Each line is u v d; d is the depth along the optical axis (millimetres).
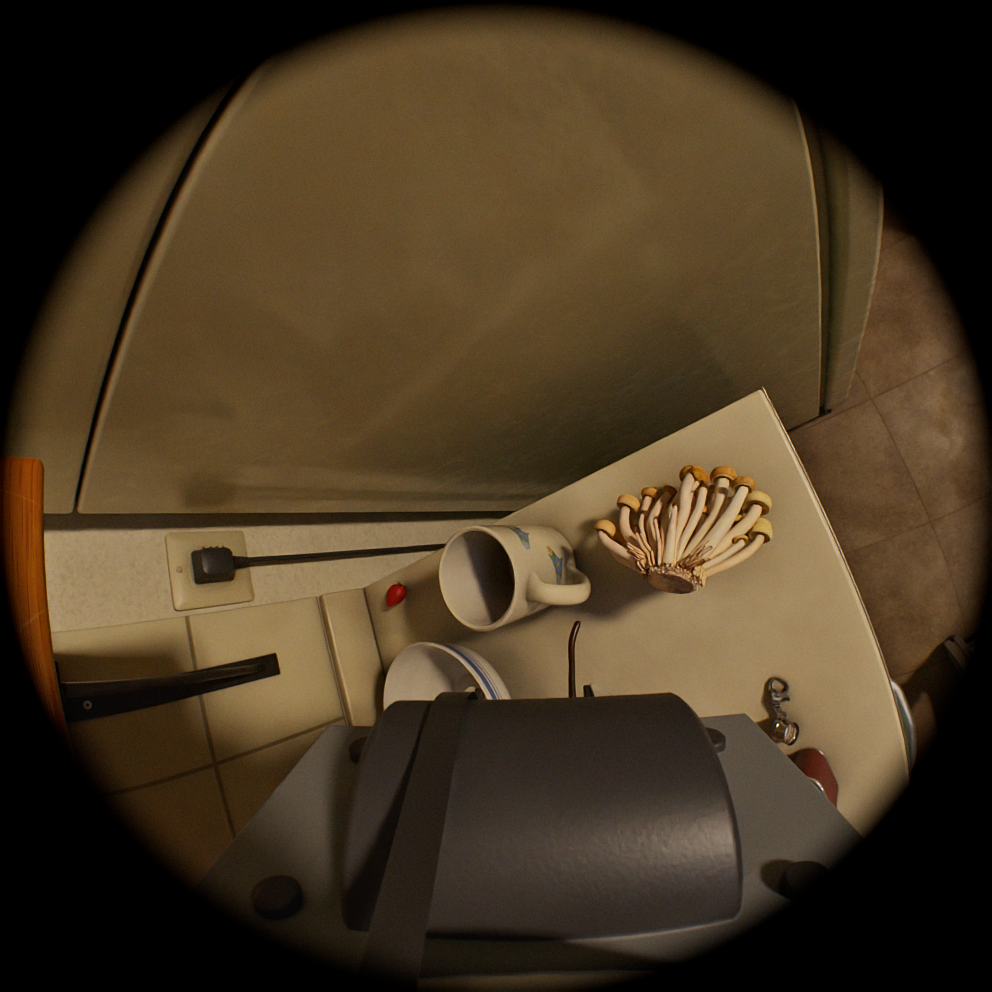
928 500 818
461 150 168
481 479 596
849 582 258
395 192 178
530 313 289
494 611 361
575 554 381
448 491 601
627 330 347
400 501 577
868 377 893
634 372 425
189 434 291
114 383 220
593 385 425
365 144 153
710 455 314
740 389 572
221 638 427
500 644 430
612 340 355
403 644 521
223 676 356
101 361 202
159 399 246
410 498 579
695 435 321
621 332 347
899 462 856
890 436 867
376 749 50
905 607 841
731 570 304
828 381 687
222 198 152
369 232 193
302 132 140
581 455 636
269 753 415
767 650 287
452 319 271
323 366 274
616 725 52
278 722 435
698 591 318
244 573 470
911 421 839
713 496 298
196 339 215
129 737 330
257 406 289
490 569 397
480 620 339
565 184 199
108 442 264
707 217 245
